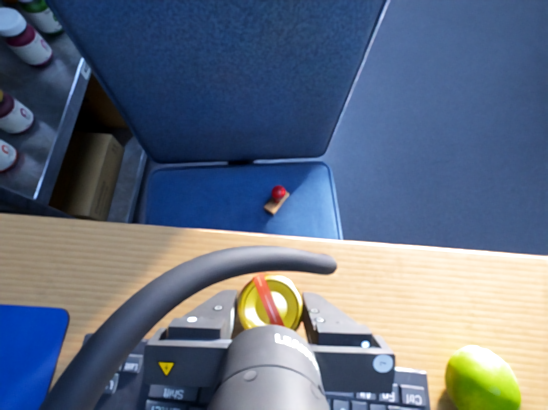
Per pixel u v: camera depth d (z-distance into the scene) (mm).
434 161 1207
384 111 1276
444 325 308
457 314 312
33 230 323
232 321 221
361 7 337
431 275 324
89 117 932
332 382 157
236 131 528
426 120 1270
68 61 618
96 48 361
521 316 314
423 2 1494
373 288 317
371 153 1207
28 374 276
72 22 332
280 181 644
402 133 1244
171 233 328
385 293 316
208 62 389
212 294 309
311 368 129
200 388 267
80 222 328
